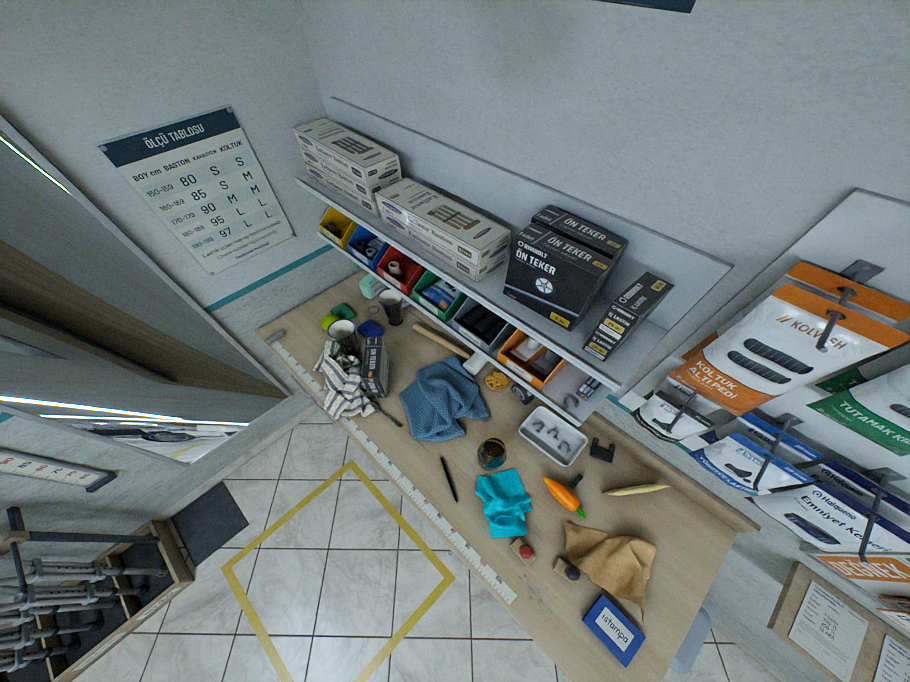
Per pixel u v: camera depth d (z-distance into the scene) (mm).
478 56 563
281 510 1671
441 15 562
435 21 576
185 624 1421
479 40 545
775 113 370
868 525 477
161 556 1534
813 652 696
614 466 959
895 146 329
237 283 1132
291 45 833
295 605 1450
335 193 925
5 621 1063
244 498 1708
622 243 546
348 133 848
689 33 378
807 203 398
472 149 695
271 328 1285
